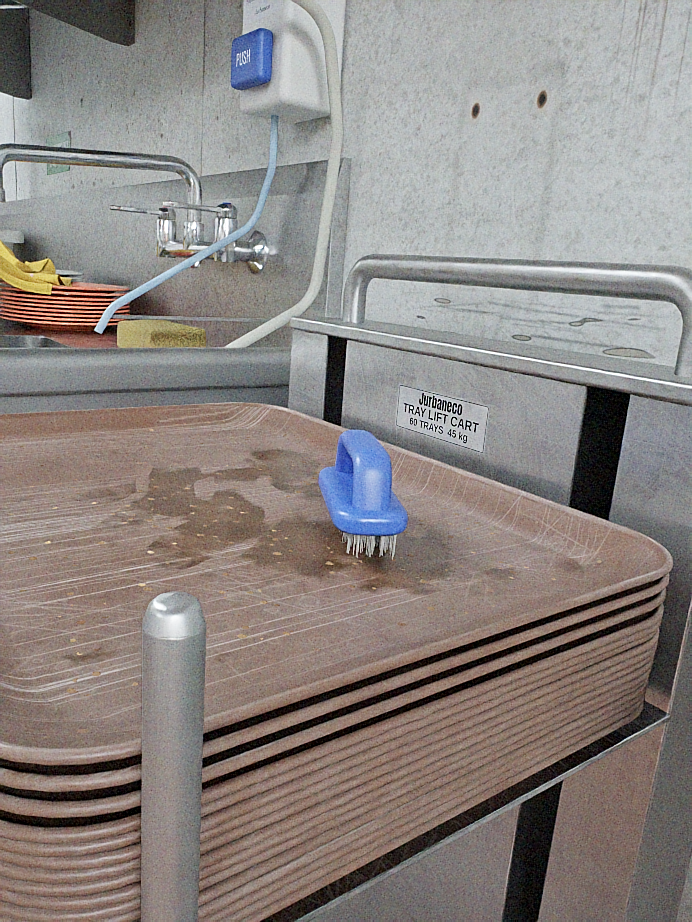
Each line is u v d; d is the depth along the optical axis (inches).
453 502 19.38
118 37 53.51
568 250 25.36
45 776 7.80
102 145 60.51
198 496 18.53
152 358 29.56
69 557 14.25
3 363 26.24
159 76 50.50
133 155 38.71
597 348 24.80
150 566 14.11
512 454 19.91
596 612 12.89
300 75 32.96
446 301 30.31
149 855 7.53
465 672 11.15
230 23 42.21
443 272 22.97
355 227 34.70
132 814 8.29
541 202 26.08
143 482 19.35
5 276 47.52
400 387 23.36
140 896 8.50
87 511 16.87
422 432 22.72
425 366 22.35
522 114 26.39
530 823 24.64
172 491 18.77
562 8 24.68
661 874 19.12
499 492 19.04
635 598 13.60
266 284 39.88
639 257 23.27
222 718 8.51
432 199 30.43
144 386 29.56
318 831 9.99
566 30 24.63
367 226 33.98
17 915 8.19
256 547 15.45
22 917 8.19
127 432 24.54
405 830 11.14
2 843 8.00
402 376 23.25
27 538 15.04
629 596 13.56
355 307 27.04
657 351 23.08
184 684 7.02
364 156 33.69
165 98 50.06
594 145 24.19
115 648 11.08
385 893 26.63
